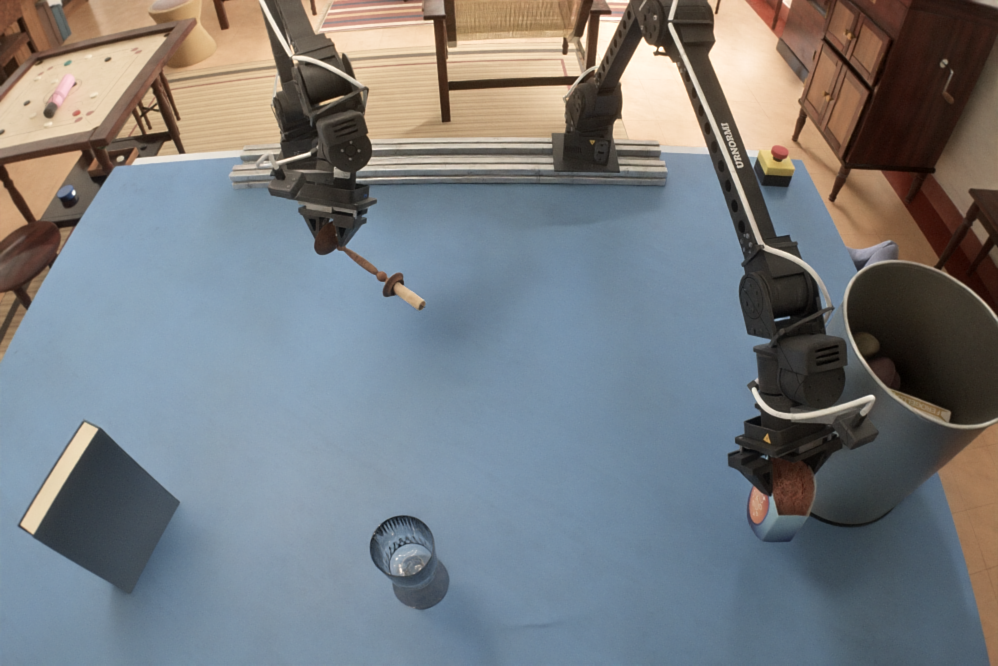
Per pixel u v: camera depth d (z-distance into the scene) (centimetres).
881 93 200.4
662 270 112.6
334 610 73.5
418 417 92.5
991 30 175.2
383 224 120.1
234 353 99.6
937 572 74.6
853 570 76.1
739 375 97.7
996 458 166.0
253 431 90.2
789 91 305.6
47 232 167.3
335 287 109.4
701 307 107.0
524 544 80.0
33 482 81.8
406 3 369.3
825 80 233.0
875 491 71.2
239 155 136.8
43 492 58.1
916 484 69.7
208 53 329.8
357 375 97.3
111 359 98.2
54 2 392.5
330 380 96.6
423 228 119.3
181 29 206.6
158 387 94.8
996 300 209.1
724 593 75.1
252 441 89.1
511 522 82.1
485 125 274.3
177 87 308.0
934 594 72.5
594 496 84.6
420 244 116.5
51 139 160.8
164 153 265.9
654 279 111.1
